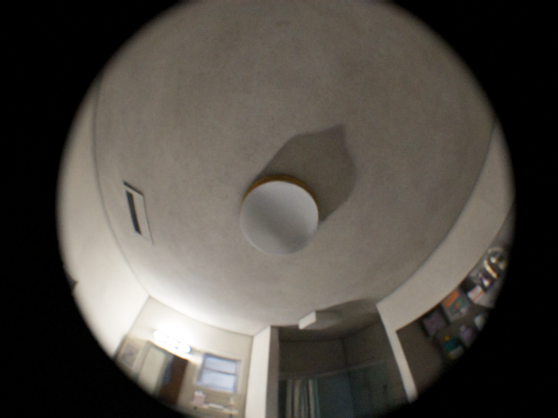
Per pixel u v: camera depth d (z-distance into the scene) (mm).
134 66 159
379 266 633
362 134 346
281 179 387
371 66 236
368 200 447
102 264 430
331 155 381
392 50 187
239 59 242
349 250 559
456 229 488
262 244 380
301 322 934
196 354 851
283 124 343
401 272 696
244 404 503
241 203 441
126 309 622
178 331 976
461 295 433
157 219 493
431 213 476
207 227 504
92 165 292
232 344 1174
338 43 210
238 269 620
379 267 638
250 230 362
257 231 359
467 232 398
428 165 369
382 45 186
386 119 315
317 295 743
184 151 365
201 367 754
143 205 449
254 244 395
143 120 288
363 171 400
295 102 313
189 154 371
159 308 1061
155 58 176
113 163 343
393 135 336
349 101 303
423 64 179
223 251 563
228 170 402
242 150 375
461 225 454
